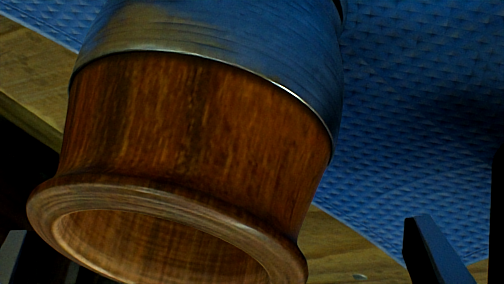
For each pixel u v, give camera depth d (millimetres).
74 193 245
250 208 242
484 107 347
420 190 416
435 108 355
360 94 360
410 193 421
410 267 206
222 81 252
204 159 245
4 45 396
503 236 337
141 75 256
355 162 408
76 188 244
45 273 2627
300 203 264
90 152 255
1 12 369
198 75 252
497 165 359
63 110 436
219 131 248
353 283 539
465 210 422
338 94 277
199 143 246
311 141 264
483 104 345
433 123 365
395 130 377
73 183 244
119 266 296
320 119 266
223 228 239
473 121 357
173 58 255
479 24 305
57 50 389
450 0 298
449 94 345
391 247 476
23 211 2820
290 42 262
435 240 200
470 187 403
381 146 391
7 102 1962
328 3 289
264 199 250
